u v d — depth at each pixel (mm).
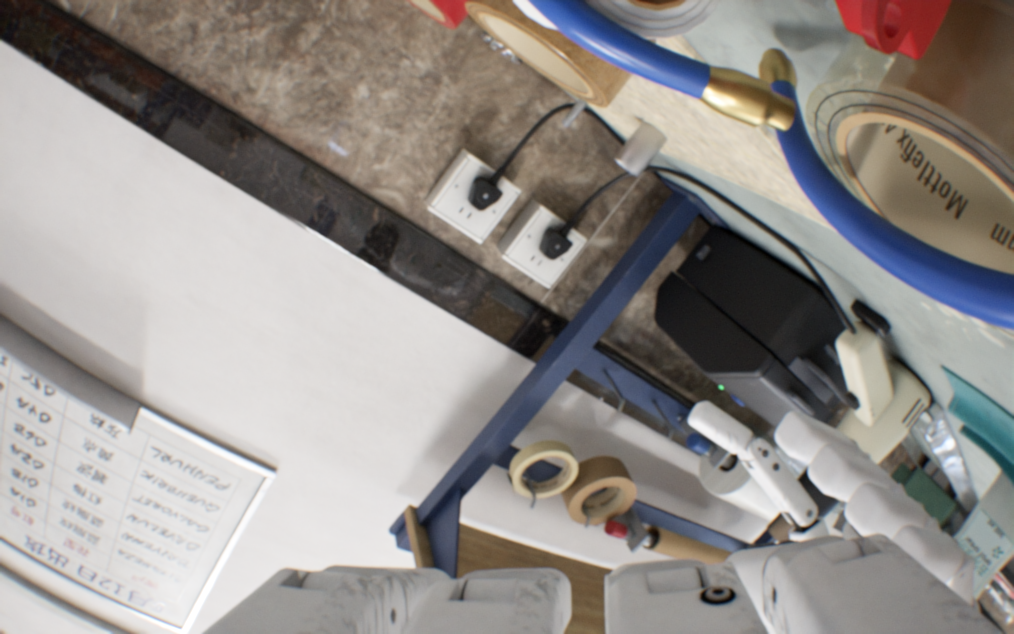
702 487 1213
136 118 571
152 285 701
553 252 758
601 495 957
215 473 857
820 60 185
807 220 410
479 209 705
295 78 627
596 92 299
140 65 542
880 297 413
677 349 978
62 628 940
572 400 990
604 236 842
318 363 830
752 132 319
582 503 931
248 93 617
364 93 661
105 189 619
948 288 98
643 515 1059
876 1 59
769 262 658
